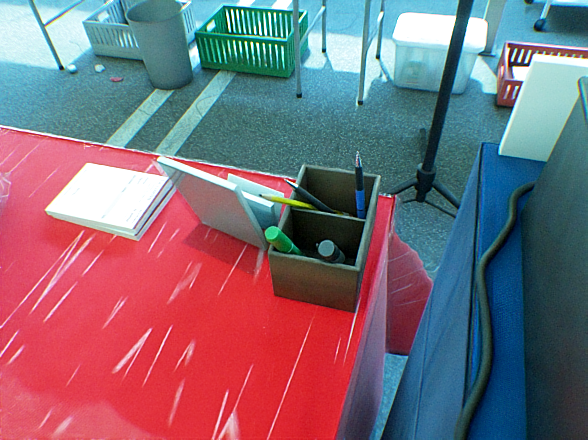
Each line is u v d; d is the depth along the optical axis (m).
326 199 0.596
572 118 0.233
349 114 2.032
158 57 2.113
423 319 0.507
